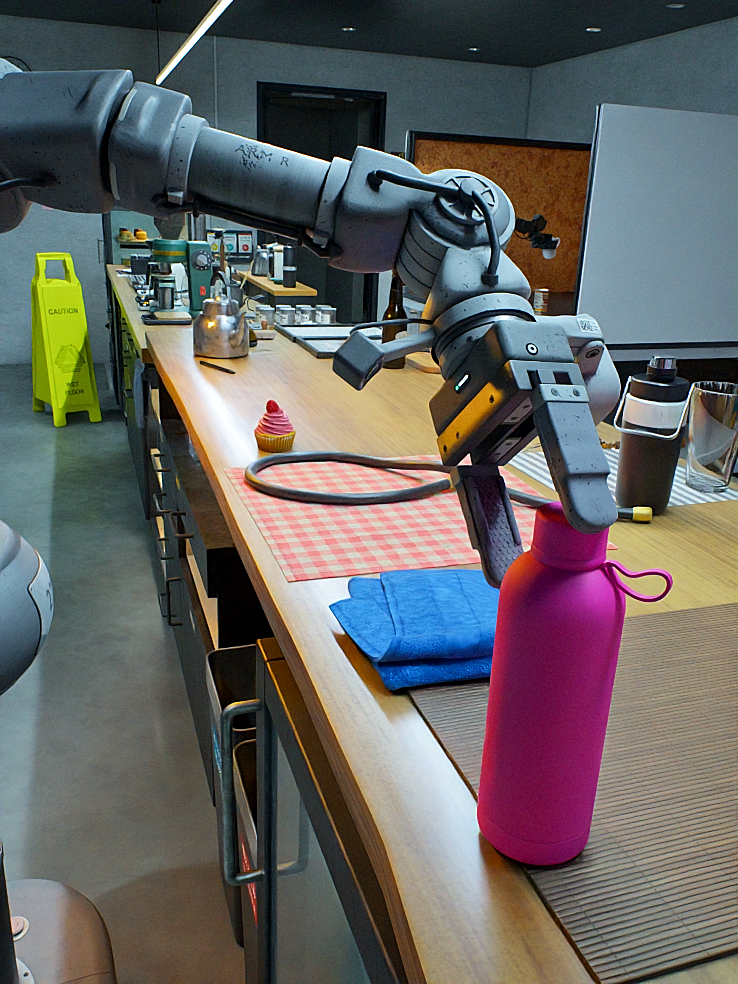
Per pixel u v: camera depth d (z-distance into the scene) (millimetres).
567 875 509
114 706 2288
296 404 1633
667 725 662
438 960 453
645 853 529
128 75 540
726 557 999
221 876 1737
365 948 591
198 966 1534
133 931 1600
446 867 517
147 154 520
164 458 2390
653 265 3428
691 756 625
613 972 446
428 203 534
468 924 477
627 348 3526
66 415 5136
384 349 513
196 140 535
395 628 740
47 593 960
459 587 816
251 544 977
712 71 5057
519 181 5131
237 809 1343
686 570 958
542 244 4443
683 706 688
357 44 6263
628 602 874
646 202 3320
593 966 449
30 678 2400
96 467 4216
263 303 3360
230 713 920
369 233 543
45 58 5896
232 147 538
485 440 538
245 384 1783
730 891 503
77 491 3875
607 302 3411
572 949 463
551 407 459
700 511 1148
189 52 6164
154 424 3169
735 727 663
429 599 789
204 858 1782
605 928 473
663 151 3272
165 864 1762
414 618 759
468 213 531
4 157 540
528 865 516
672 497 1194
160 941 1581
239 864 1392
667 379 1074
